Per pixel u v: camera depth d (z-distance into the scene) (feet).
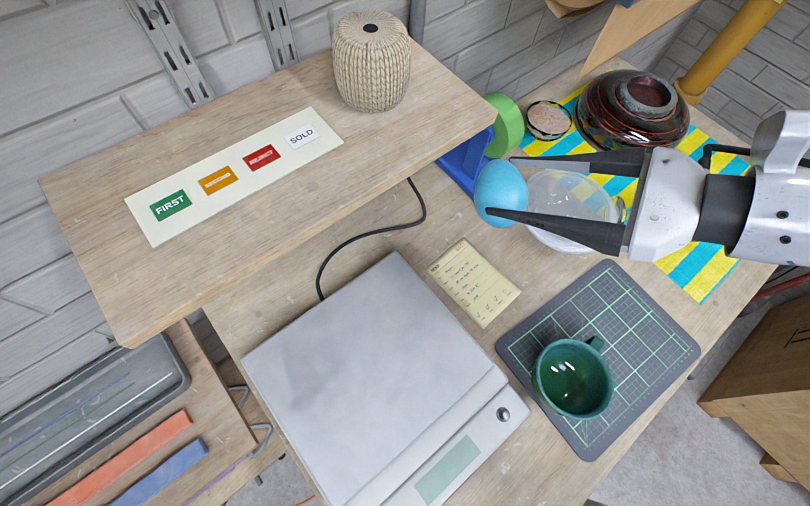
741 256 0.968
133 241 1.015
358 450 1.651
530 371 2.002
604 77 2.749
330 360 1.814
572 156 1.269
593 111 2.644
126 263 0.987
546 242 2.373
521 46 2.389
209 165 1.132
